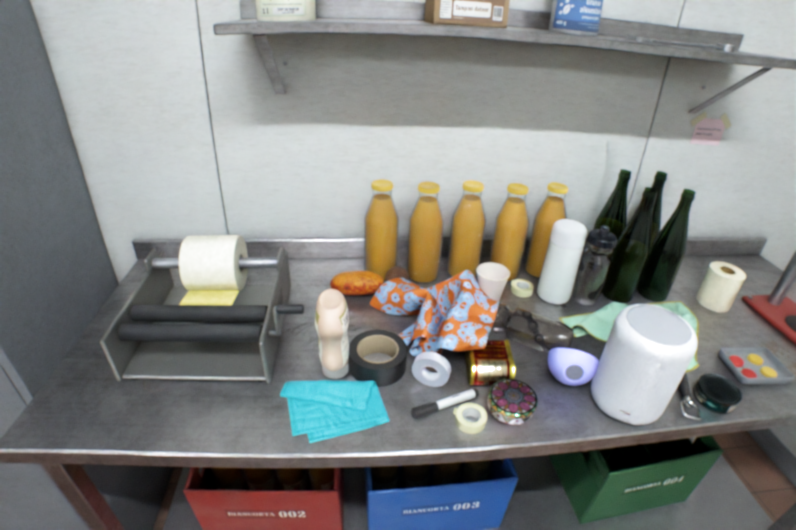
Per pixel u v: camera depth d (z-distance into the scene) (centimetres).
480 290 102.1
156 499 140.2
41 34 89.2
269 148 108.5
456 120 108.6
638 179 120.7
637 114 110.6
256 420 75.9
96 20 89.0
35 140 88.2
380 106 105.4
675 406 80.9
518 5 95.2
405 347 87.5
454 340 85.8
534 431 76.2
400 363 84.0
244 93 100.9
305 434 74.1
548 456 148.3
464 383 86.0
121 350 80.2
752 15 98.7
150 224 116.2
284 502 107.9
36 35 87.3
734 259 133.0
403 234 124.3
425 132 109.7
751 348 92.8
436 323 99.8
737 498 132.7
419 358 82.8
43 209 91.3
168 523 121.1
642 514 128.8
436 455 72.8
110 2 87.5
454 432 75.8
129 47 92.7
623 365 72.6
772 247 137.9
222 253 91.4
